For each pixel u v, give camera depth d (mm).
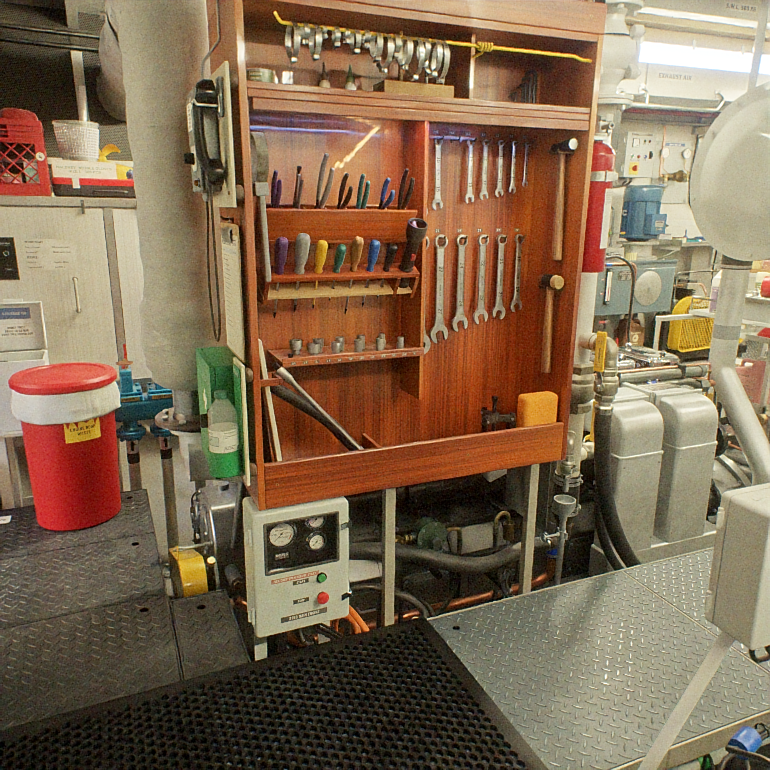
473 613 1974
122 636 1862
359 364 1965
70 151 2714
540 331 2087
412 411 2077
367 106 1555
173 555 2489
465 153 1937
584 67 1804
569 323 1954
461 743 1487
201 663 1753
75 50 3529
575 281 1913
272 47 1663
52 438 2342
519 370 2202
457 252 2005
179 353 1891
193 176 1635
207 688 1647
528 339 2150
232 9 1410
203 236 1859
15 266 2730
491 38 1711
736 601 1323
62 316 2790
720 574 1351
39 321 2736
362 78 1768
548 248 2012
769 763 967
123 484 3083
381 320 1959
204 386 1753
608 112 1950
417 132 1770
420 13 1548
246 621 2261
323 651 1782
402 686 1656
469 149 1915
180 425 1974
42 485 2403
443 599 2616
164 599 2033
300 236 1625
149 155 1773
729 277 2957
